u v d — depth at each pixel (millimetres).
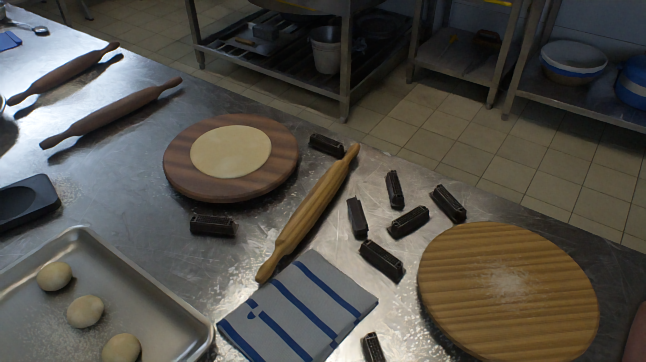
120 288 736
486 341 635
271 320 691
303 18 3035
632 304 716
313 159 973
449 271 721
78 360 648
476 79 2494
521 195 2069
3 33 1405
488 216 853
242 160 915
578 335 641
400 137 2381
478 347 629
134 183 919
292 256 786
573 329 648
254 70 2885
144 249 797
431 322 694
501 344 632
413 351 661
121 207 871
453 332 645
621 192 2082
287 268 754
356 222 814
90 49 1335
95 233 795
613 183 2125
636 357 618
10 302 717
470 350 630
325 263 764
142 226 836
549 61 2321
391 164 961
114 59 1291
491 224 792
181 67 2914
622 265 771
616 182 2130
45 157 979
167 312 699
